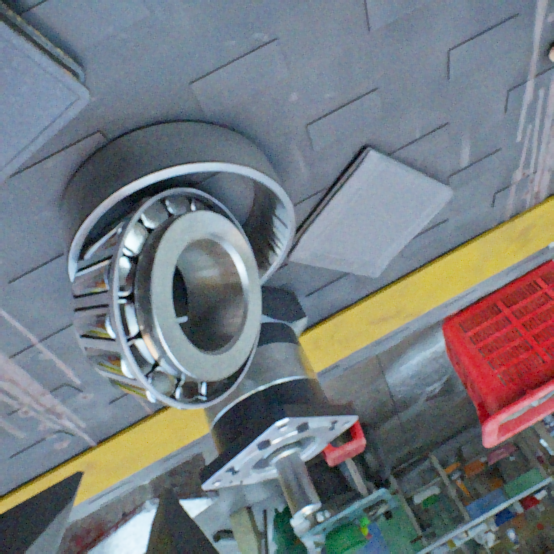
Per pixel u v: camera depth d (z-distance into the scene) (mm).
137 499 1936
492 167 404
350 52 263
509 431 1562
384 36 265
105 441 469
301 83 264
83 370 375
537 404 1515
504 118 364
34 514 82
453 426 5195
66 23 195
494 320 1396
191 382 245
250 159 250
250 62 241
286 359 342
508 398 1271
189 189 259
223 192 298
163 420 481
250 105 261
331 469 3806
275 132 282
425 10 263
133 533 2042
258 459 317
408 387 3412
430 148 351
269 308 371
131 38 210
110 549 2071
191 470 2164
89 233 279
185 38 220
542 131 398
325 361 543
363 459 3509
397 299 503
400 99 304
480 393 1341
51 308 311
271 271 316
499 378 1310
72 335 337
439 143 351
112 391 414
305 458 364
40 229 263
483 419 1375
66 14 192
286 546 3643
